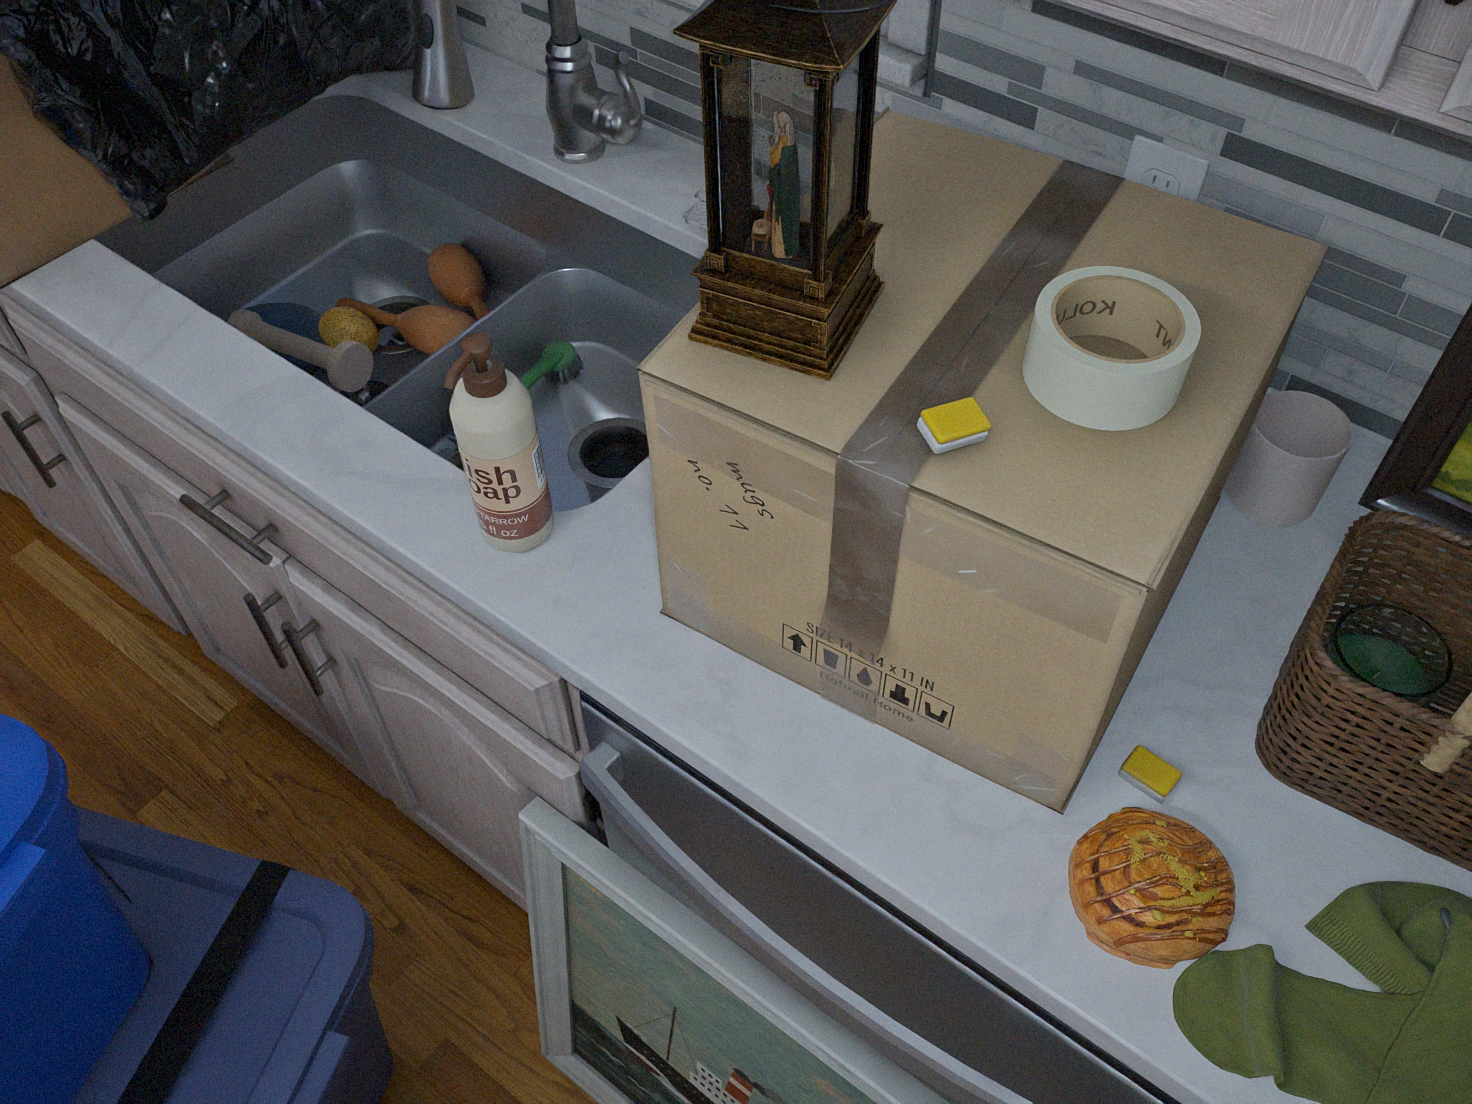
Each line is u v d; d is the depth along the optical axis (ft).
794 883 3.315
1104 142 3.714
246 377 4.020
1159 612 3.015
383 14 4.578
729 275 2.622
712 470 2.821
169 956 4.539
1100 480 2.490
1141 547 2.388
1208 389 2.648
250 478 4.147
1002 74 3.784
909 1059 3.022
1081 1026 2.756
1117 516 2.434
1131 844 2.844
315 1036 4.301
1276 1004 2.709
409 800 5.652
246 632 5.536
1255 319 2.785
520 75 5.126
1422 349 3.503
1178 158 3.579
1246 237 2.967
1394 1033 2.675
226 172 5.052
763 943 3.162
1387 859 2.938
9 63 3.802
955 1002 3.143
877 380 2.676
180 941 4.573
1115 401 2.510
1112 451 2.538
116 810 6.371
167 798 6.410
